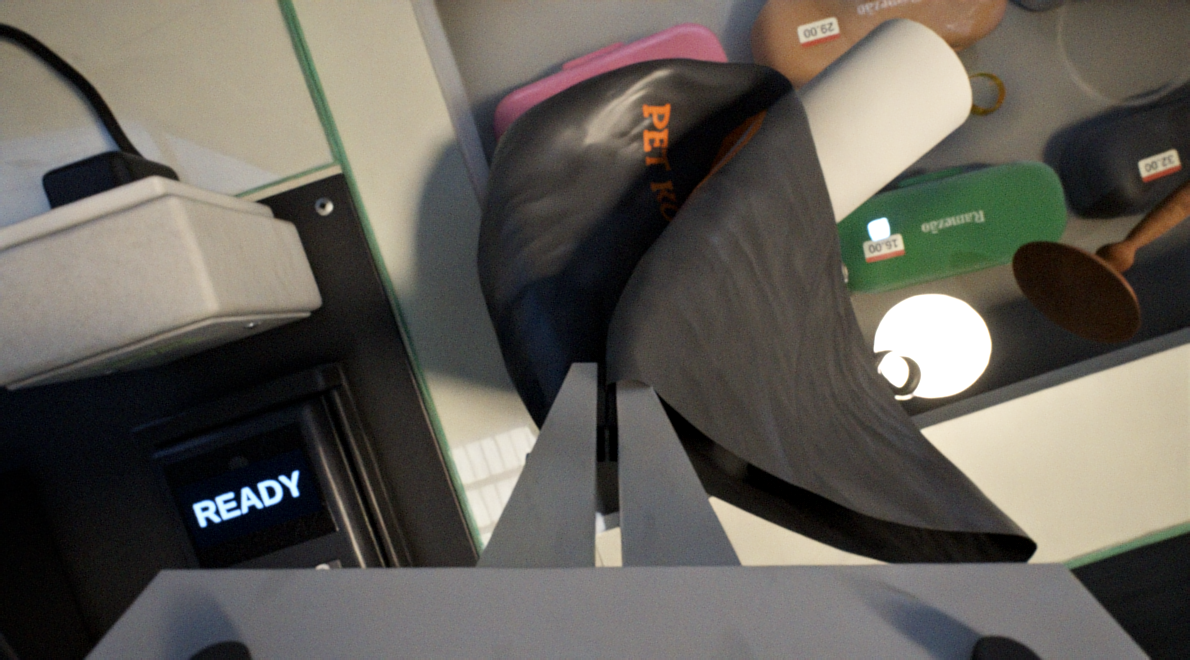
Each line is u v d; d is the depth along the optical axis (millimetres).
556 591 69
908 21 270
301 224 326
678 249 205
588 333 232
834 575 70
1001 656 59
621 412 148
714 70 263
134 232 232
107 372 280
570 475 124
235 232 264
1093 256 272
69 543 336
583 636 63
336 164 324
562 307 235
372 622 65
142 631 65
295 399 300
